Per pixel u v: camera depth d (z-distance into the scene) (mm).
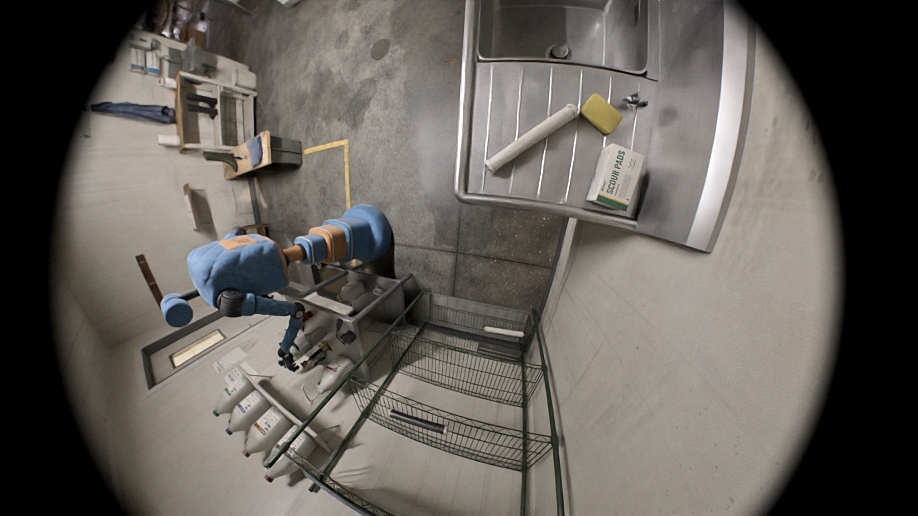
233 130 1633
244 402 753
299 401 1017
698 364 220
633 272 485
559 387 842
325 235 1204
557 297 1190
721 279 202
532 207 524
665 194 320
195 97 972
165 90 752
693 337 246
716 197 198
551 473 605
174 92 779
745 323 148
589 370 626
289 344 878
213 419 705
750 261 149
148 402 565
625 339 469
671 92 246
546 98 408
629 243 519
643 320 409
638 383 367
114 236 709
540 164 487
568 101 392
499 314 1707
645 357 370
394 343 1689
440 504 627
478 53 401
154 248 1107
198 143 1295
